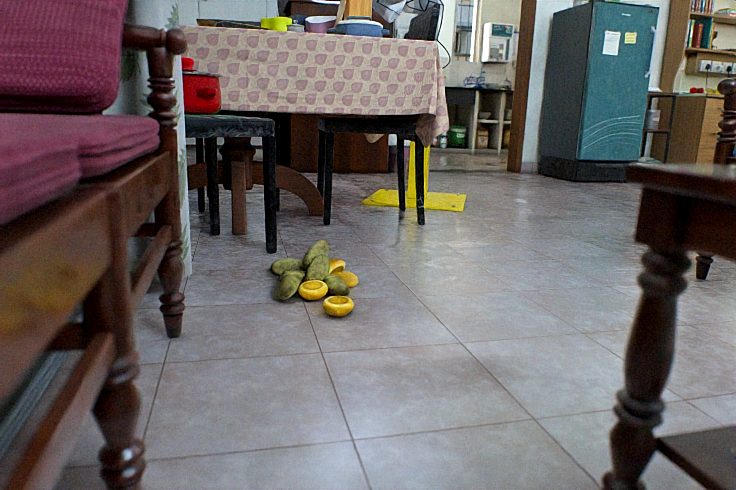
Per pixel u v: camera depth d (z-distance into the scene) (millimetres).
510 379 1000
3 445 732
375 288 1495
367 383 968
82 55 797
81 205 443
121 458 590
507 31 7160
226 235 2053
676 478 727
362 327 1221
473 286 1543
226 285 1475
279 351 1084
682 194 489
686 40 4652
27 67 767
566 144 4335
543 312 1353
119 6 897
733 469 513
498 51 7200
